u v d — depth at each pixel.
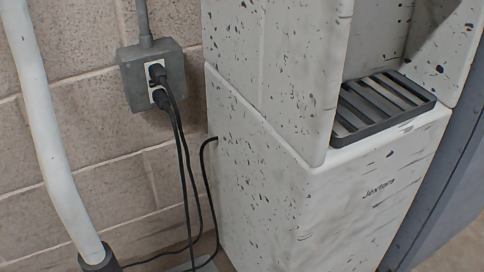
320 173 0.426
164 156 0.777
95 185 0.727
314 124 0.383
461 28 0.455
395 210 0.647
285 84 0.411
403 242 0.773
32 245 0.730
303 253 0.543
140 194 0.807
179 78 0.610
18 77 0.519
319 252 0.574
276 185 0.517
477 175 0.645
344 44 0.318
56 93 0.571
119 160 0.722
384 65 0.573
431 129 0.522
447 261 0.911
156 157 0.767
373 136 0.465
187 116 0.744
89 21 0.531
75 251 0.810
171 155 0.785
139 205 0.825
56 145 0.462
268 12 0.394
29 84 0.465
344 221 0.549
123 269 0.904
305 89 0.378
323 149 0.399
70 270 0.839
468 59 0.464
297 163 0.442
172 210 0.893
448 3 0.460
